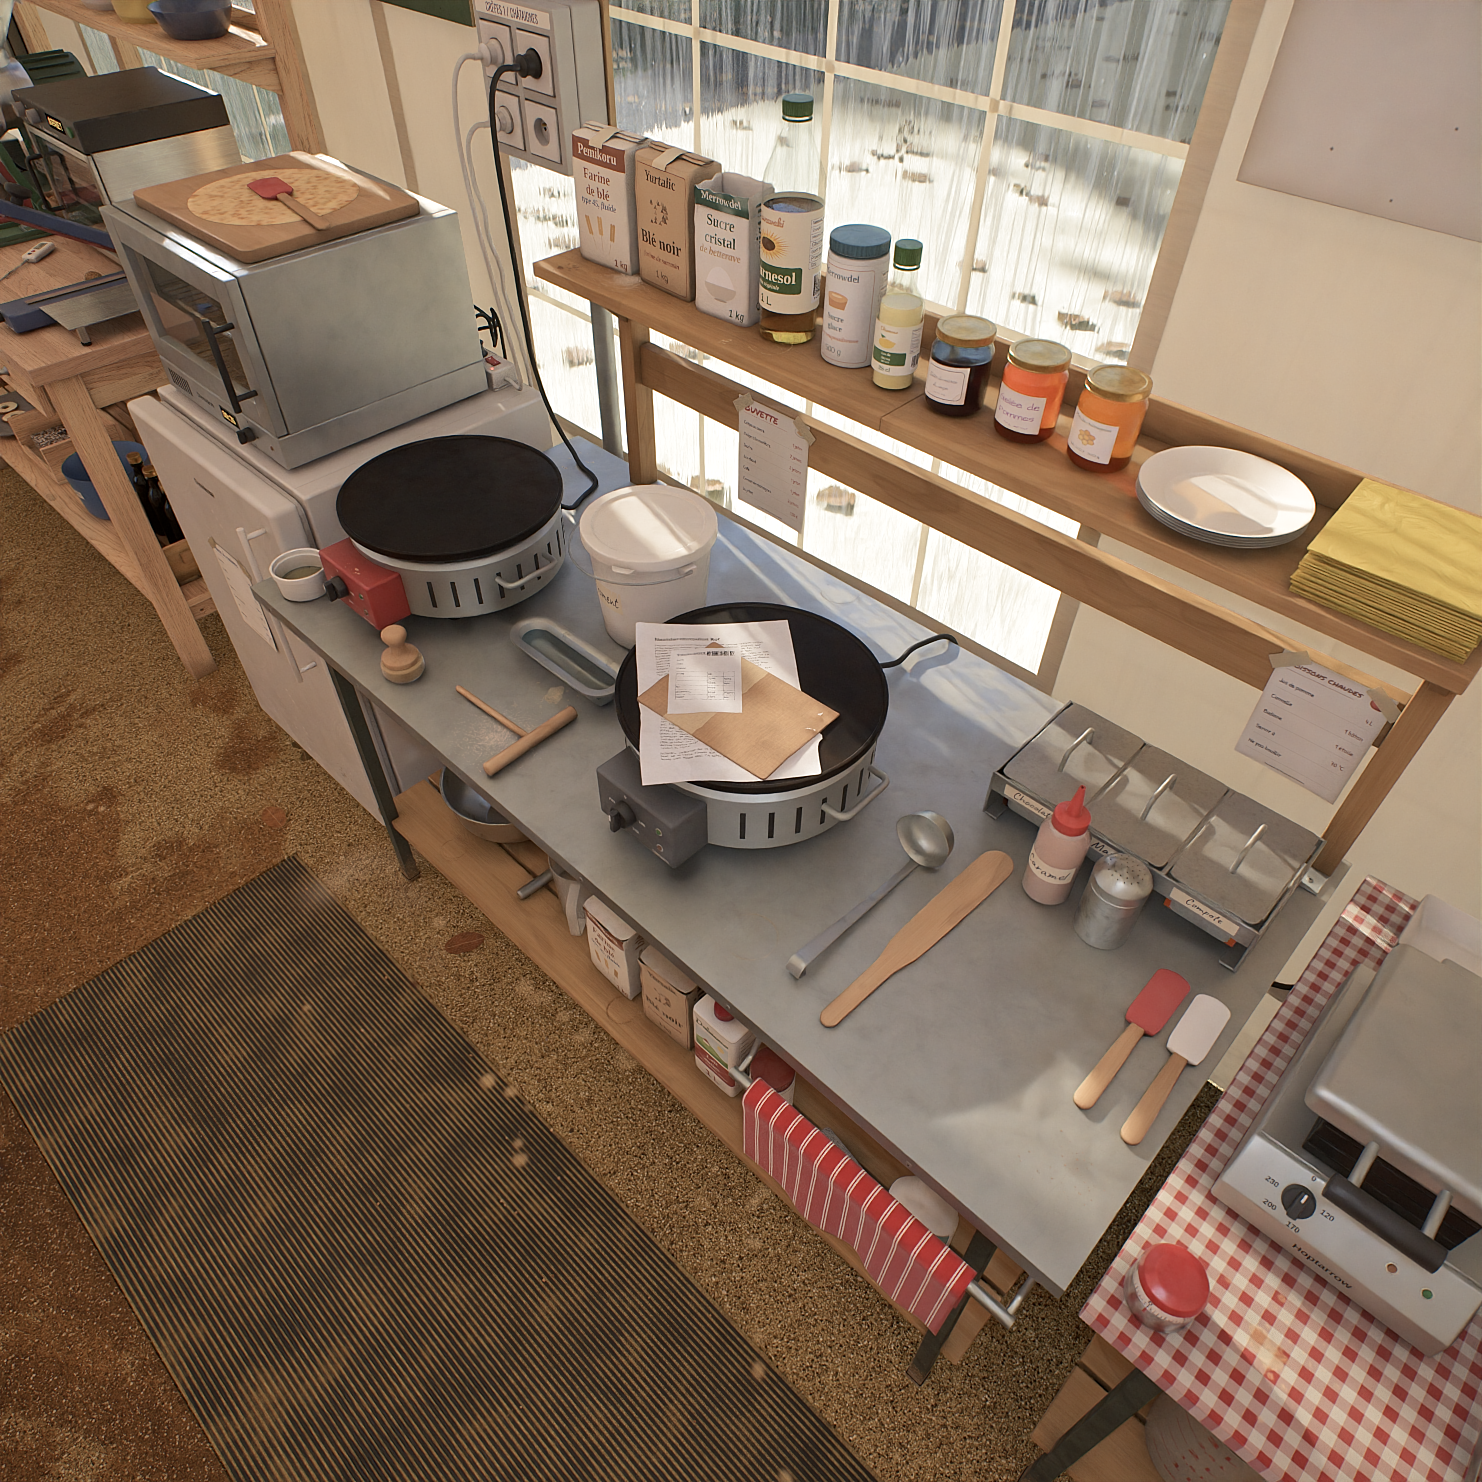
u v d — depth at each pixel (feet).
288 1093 6.165
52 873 7.264
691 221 4.496
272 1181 5.796
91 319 6.822
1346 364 3.780
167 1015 6.513
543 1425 4.999
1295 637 4.462
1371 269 3.575
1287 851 4.013
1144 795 4.208
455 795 6.697
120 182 7.270
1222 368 4.097
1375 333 3.664
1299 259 3.713
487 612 5.266
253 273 5.087
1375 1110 2.934
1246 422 4.141
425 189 7.264
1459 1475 2.840
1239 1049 5.999
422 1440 4.949
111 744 8.153
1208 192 3.798
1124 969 3.957
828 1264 5.531
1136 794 4.211
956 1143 3.471
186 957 6.802
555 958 6.080
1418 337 3.577
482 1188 5.784
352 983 6.685
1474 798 4.255
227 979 6.701
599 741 4.772
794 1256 5.557
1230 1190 3.234
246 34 6.861
